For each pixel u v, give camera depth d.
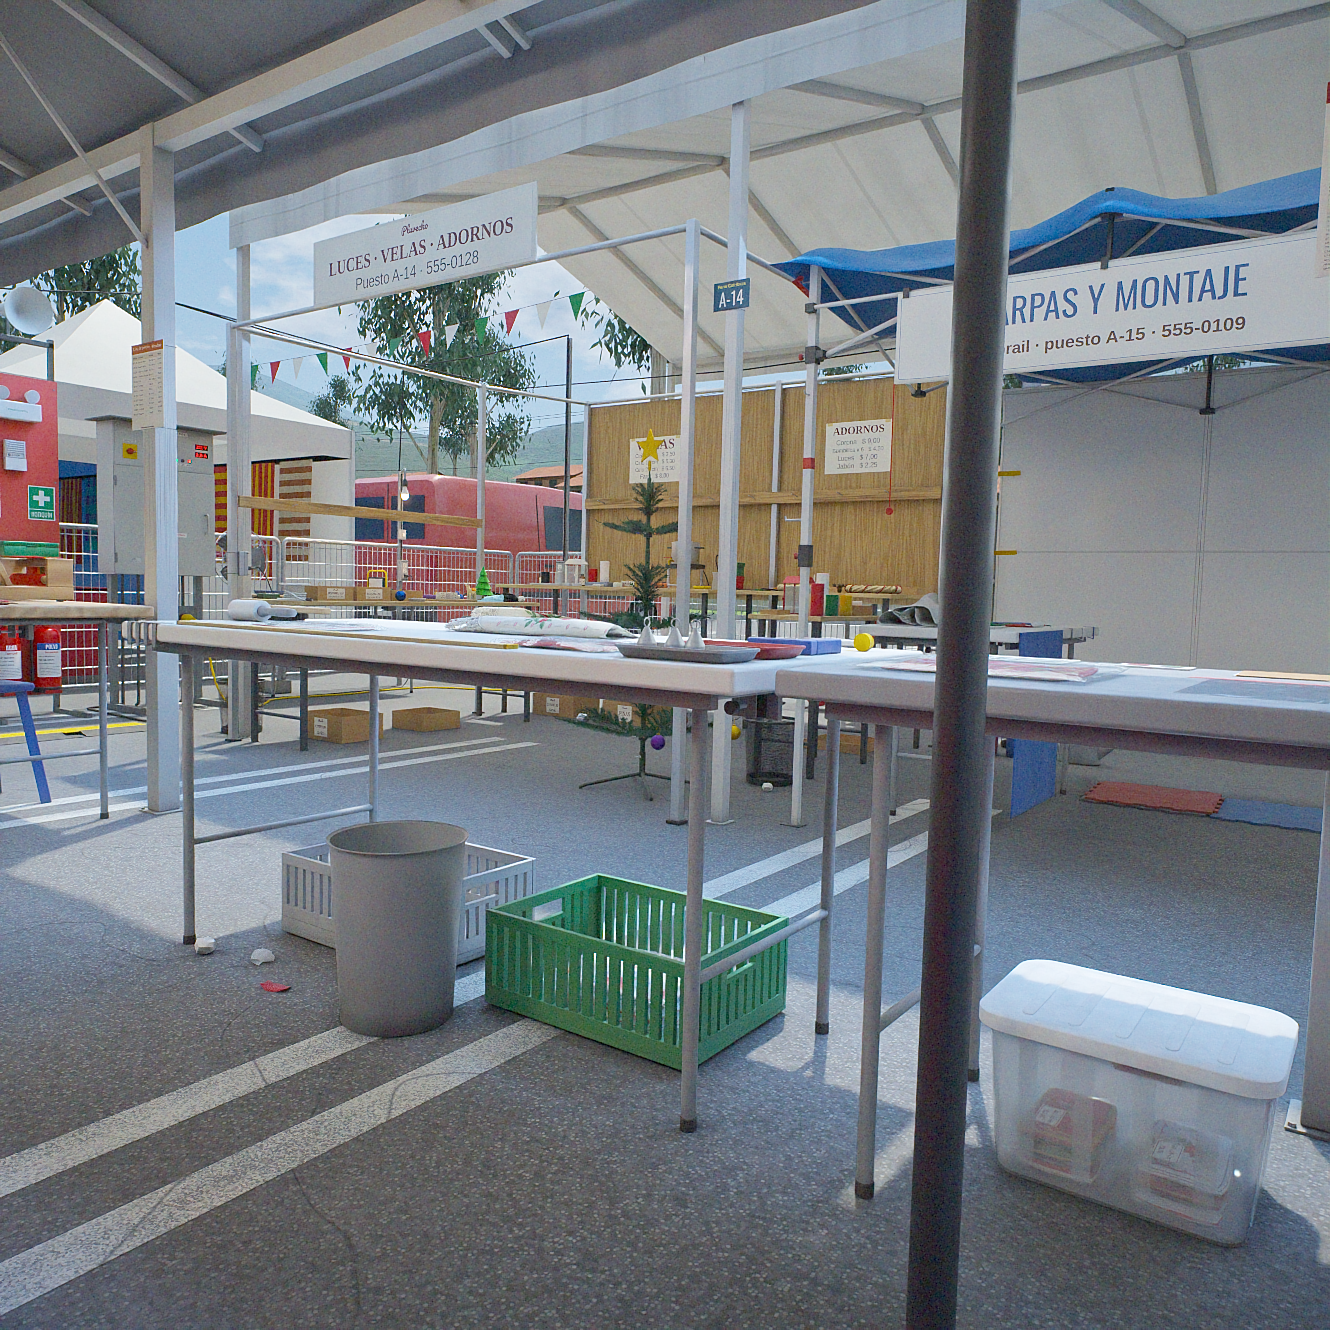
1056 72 4.858
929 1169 0.690
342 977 1.973
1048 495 5.189
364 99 3.316
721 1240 1.368
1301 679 1.473
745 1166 1.546
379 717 5.640
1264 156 5.157
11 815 3.649
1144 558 4.946
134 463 6.448
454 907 2.006
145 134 3.577
